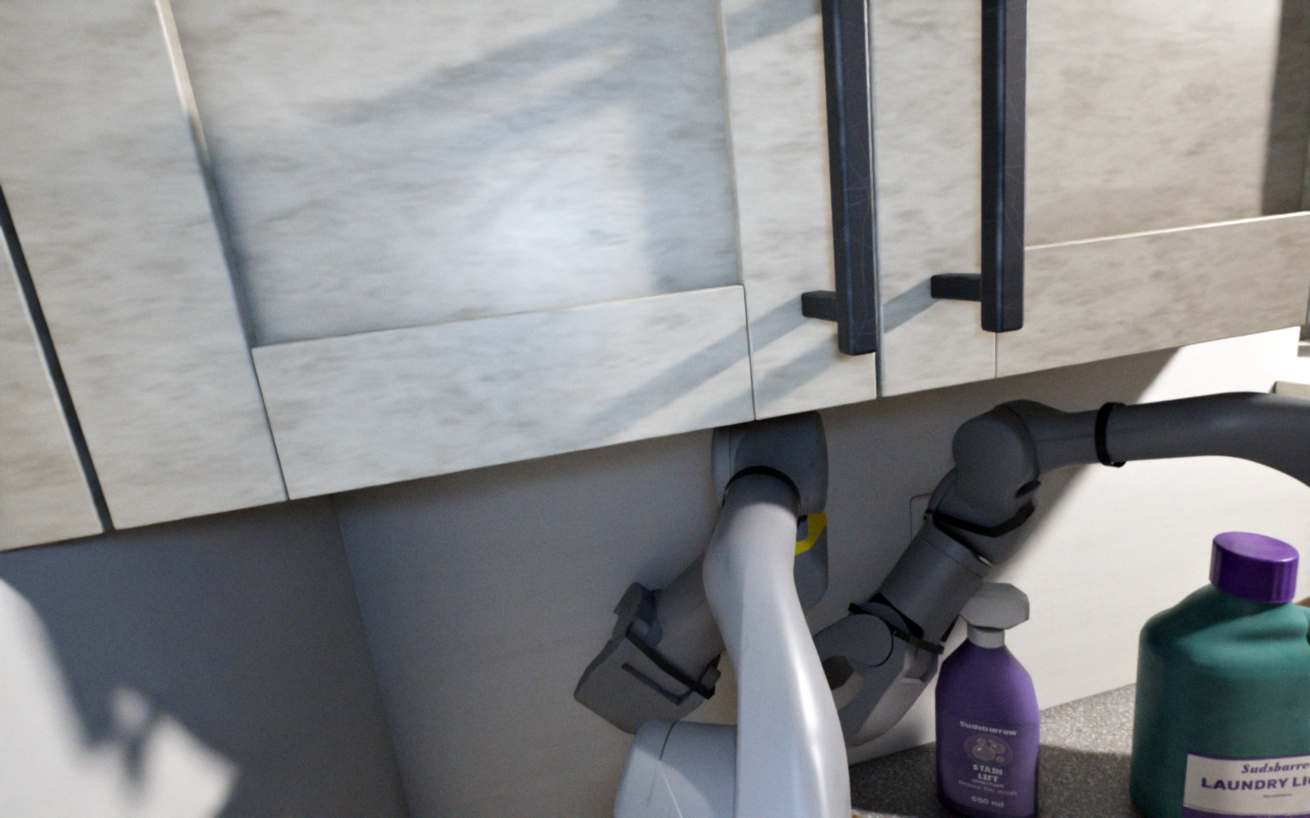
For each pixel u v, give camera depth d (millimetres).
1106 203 287
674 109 238
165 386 212
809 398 265
